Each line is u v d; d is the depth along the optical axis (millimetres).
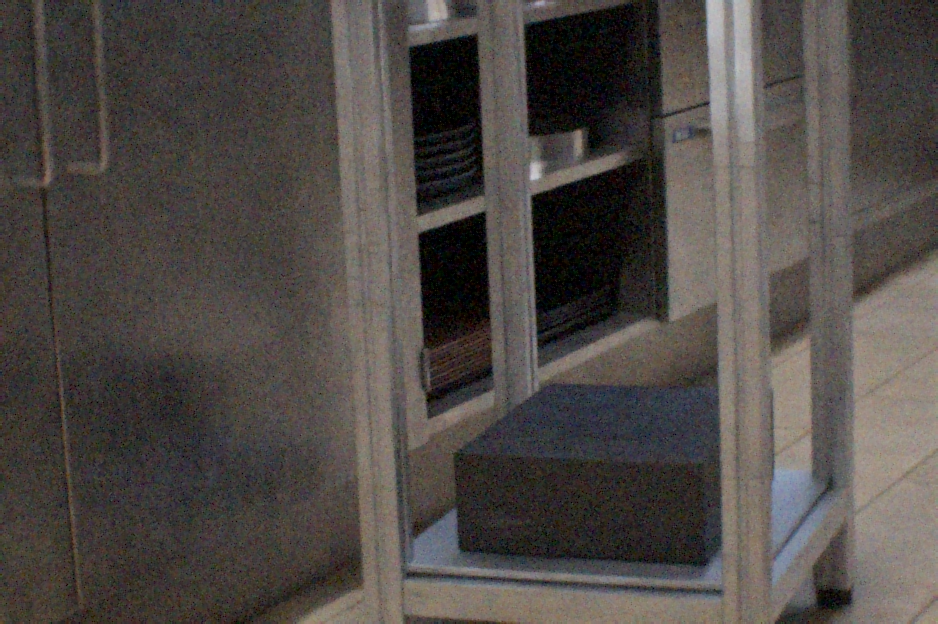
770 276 3998
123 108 2317
